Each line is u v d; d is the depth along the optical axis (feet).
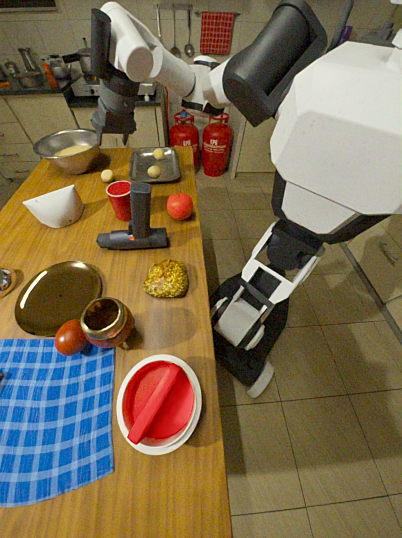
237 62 1.101
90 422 1.054
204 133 6.350
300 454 2.925
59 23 4.997
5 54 5.396
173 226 1.971
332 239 1.308
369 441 3.008
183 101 1.854
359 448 2.959
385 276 4.089
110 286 1.563
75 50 5.451
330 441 3.015
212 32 5.218
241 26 5.239
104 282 1.584
